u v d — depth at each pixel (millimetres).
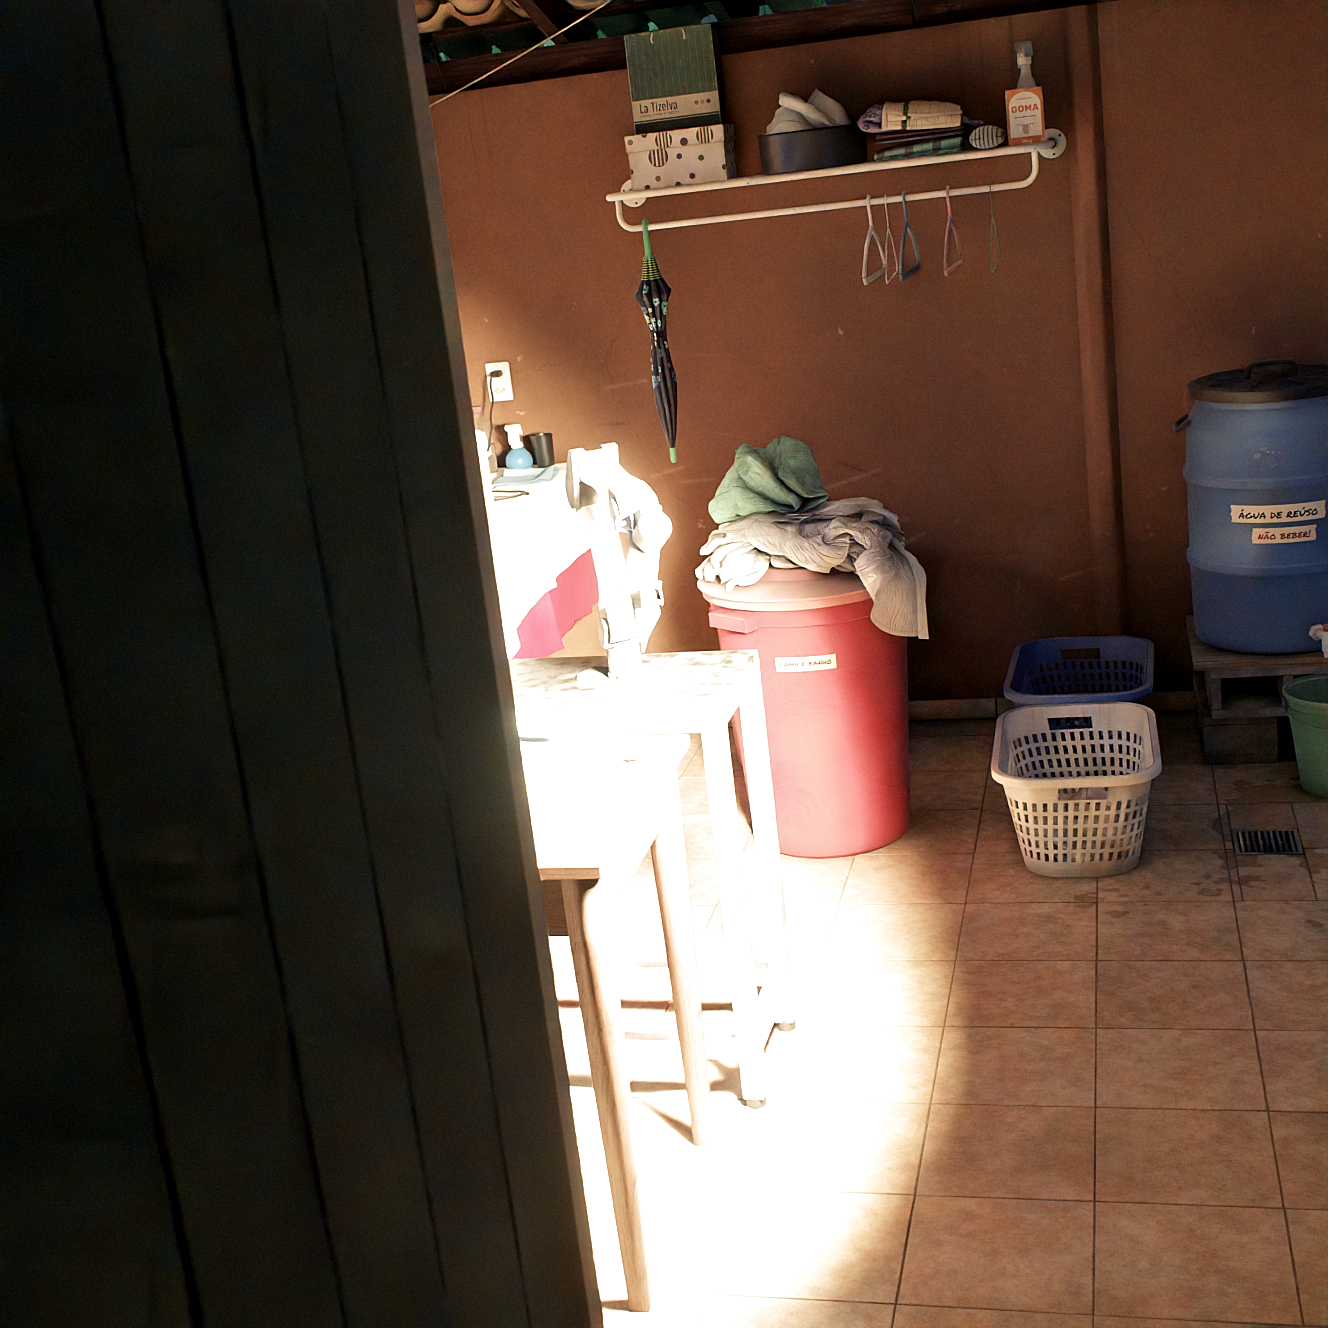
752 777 3509
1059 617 5262
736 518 4504
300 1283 605
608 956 2664
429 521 773
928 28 4899
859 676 4354
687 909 3147
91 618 500
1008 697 4763
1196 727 5106
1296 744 4524
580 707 3239
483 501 975
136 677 523
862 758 4418
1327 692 4617
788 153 4792
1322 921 3837
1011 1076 3372
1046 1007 3615
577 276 5334
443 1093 749
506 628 4457
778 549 4329
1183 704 5234
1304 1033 3396
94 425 508
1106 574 5163
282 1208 595
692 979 3166
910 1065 3457
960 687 5395
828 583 4315
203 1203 543
